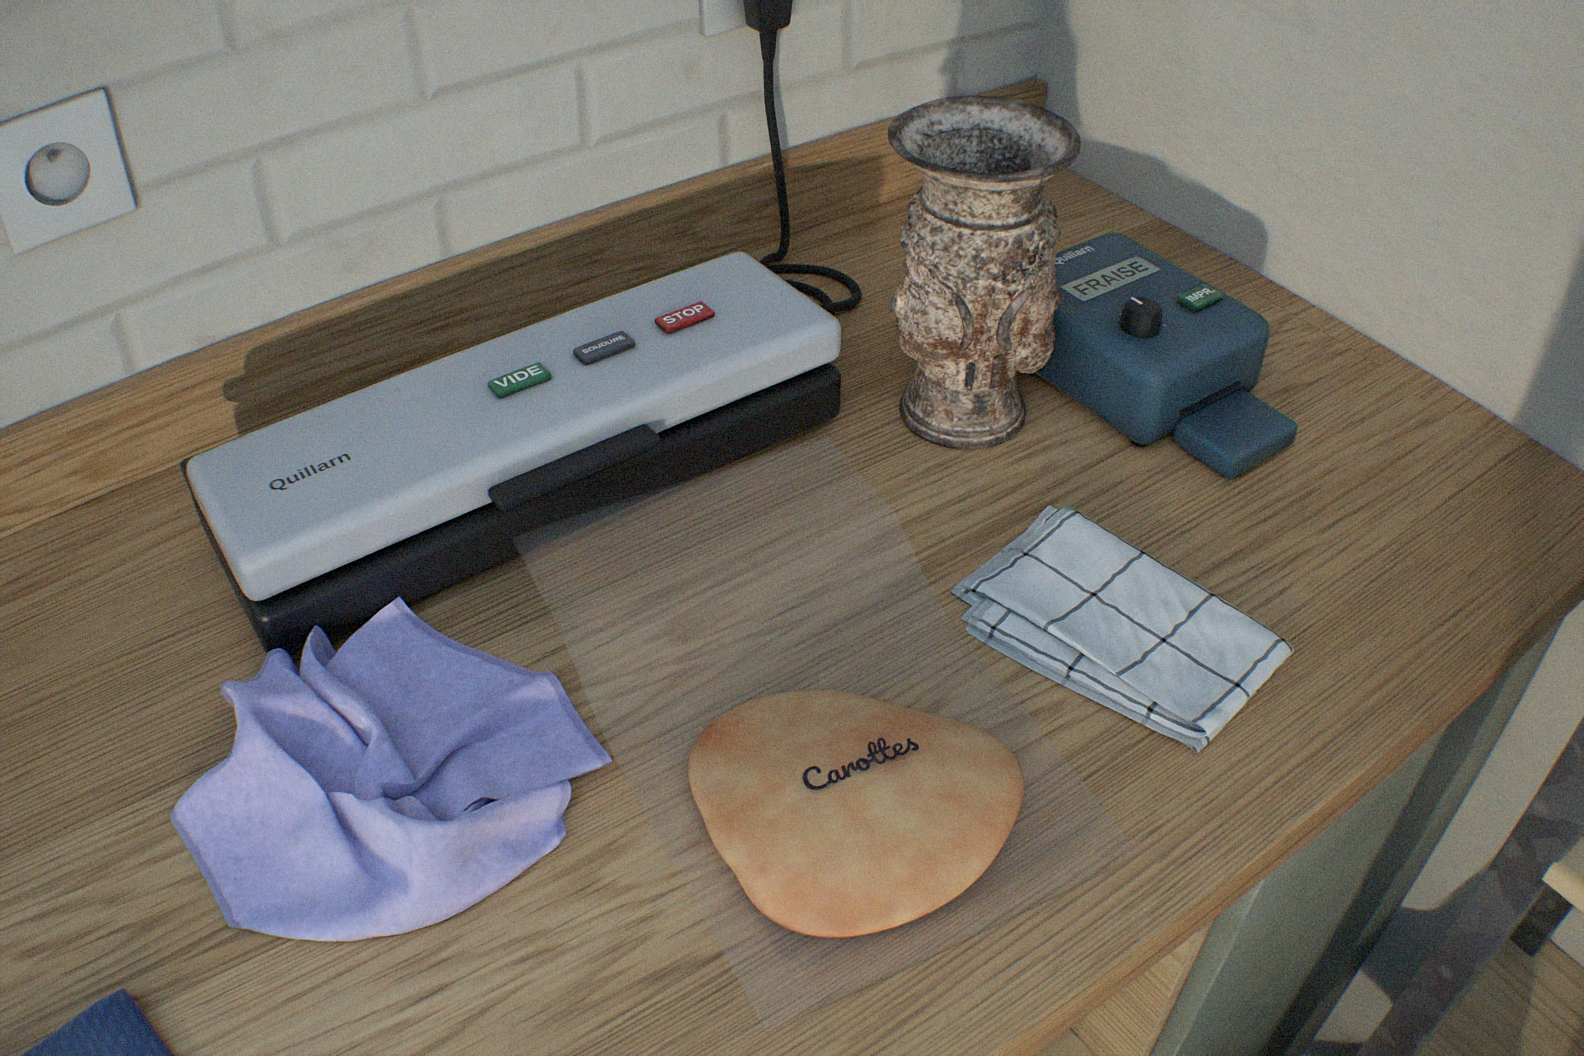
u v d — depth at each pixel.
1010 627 0.707
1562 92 0.726
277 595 0.672
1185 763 0.643
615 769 0.645
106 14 0.656
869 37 0.990
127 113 0.696
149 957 0.555
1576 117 0.725
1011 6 1.055
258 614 0.665
